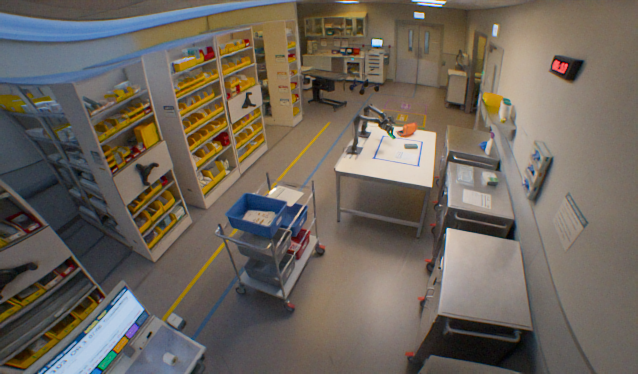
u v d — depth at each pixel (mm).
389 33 8234
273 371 2194
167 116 3319
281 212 2352
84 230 3774
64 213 3733
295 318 2651
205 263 3260
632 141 999
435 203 3940
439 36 7701
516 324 1385
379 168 3282
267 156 5292
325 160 5054
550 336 1242
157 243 3544
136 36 4317
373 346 2353
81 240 3580
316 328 2551
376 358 2250
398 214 3806
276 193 2764
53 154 3292
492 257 1844
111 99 2359
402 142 3788
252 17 5576
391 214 3816
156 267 3195
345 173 3268
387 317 2591
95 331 1058
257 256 2501
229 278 3076
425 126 6098
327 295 2858
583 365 1025
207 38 3321
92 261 3230
